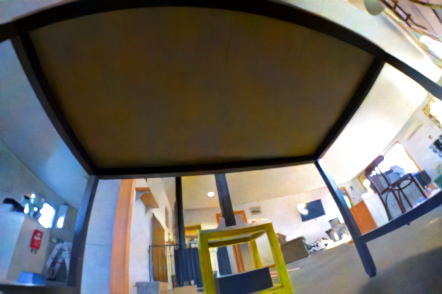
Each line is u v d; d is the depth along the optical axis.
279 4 0.320
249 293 0.566
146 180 2.417
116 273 1.083
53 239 2.974
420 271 0.256
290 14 0.340
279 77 0.531
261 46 0.441
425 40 1.399
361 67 0.527
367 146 4.651
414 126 3.690
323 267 1.299
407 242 0.580
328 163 4.829
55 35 0.276
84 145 0.585
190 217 5.197
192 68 0.462
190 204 5.083
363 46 0.415
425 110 3.260
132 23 0.330
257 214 5.527
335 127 0.776
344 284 0.567
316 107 0.665
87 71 0.384
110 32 0.329
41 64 0.312
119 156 0.676
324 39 0.435
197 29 0.380
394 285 0.290
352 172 6.188
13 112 1.602
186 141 0.685
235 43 0.425
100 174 0.690
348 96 0.642
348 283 0.553
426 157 3.360
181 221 2.941
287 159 0.908
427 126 3.291
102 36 0.329
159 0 0.278
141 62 0.414
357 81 0.581
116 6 0.261
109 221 1.632
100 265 1.271
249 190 5.029
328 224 5.369
